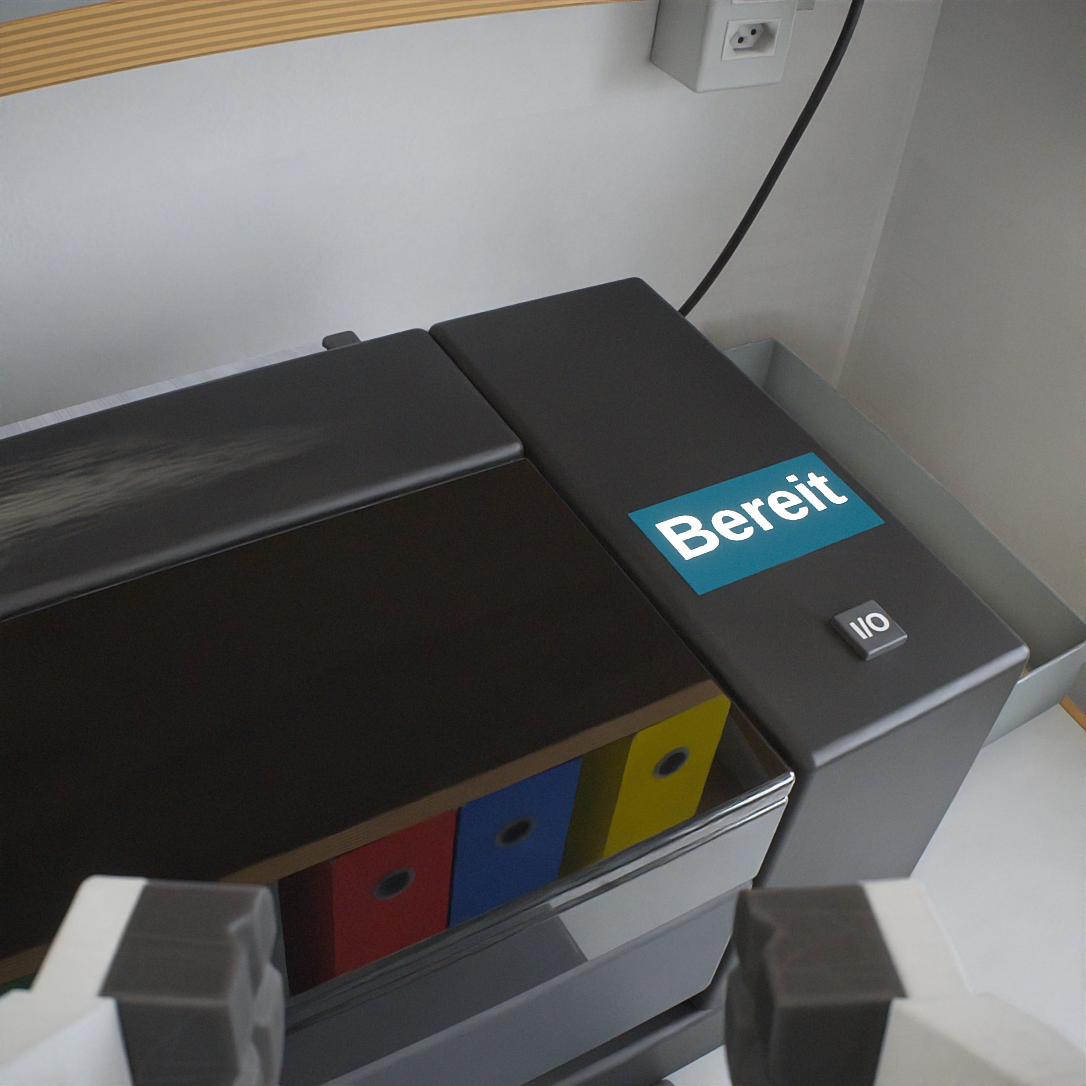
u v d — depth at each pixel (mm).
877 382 1114
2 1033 77
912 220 1016
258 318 784
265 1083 99
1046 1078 74
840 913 95
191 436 531
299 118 707
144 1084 86
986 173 931
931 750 499
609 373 594
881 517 542
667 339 620
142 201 688
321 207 755
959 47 910
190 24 336
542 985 448
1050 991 672
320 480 520
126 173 671
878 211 1032
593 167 846
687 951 498
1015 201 915
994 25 873
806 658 478
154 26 331
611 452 553
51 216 662
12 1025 78
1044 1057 77
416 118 749
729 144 896
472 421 558
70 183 656
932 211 994
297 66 684
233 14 341
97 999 82
